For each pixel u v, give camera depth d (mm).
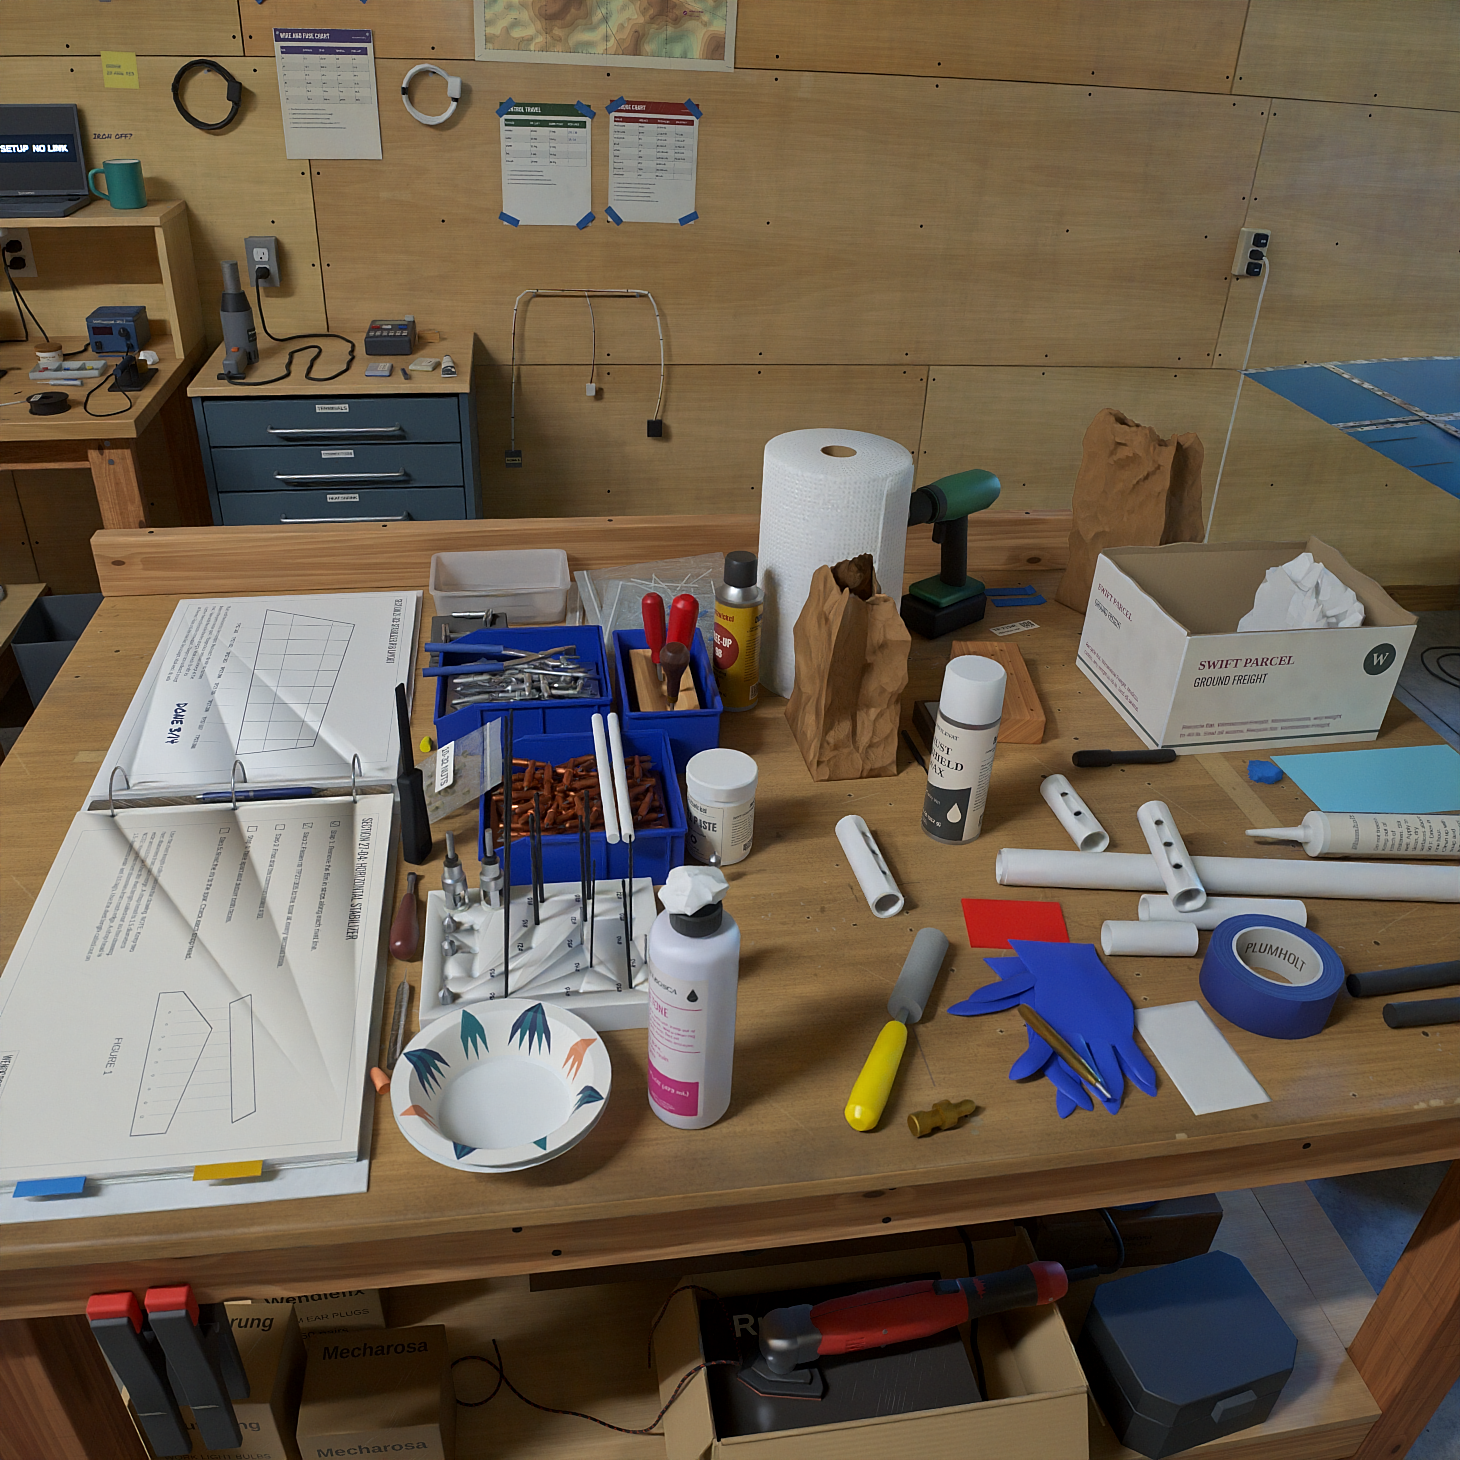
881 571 1498
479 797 1369
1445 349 3588
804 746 1462
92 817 1273
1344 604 1511
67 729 1448
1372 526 3878
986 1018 1110
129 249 2902
